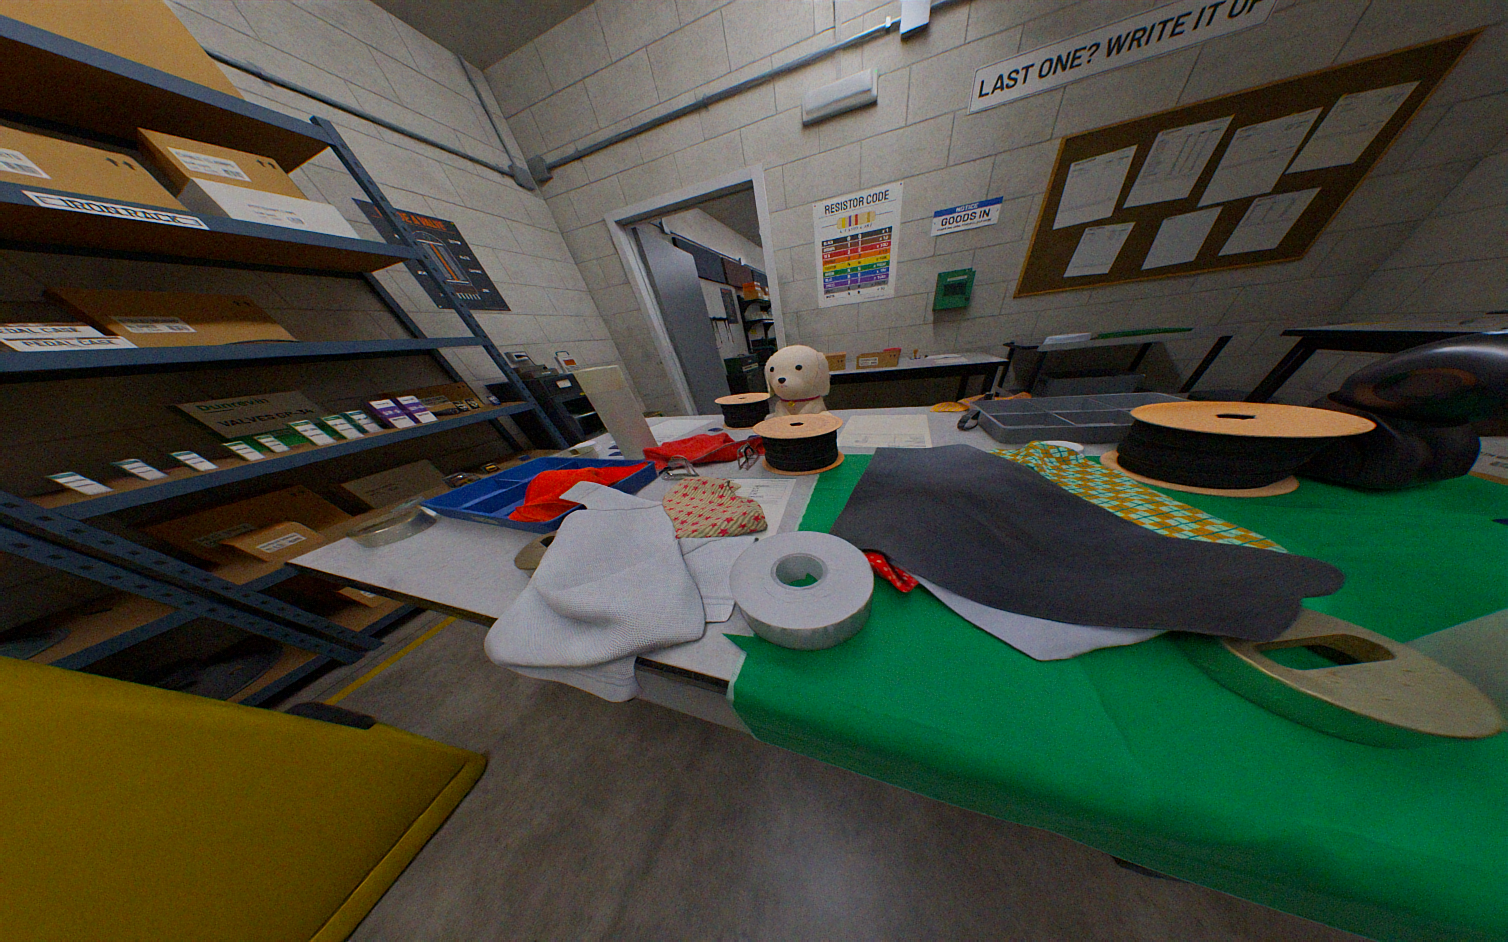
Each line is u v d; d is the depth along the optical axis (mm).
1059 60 1171
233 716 433
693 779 667
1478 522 213
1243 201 1272
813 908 501
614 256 2071
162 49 744
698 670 180
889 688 159
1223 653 141
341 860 517
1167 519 246
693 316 2825
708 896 523
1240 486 267
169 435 953
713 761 692
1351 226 1251
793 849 561
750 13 1282
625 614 188
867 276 1781
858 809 598
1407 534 211
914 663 169
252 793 442
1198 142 1207
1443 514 223
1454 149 1091
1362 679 123
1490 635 123
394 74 1338
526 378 1628
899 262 1702
